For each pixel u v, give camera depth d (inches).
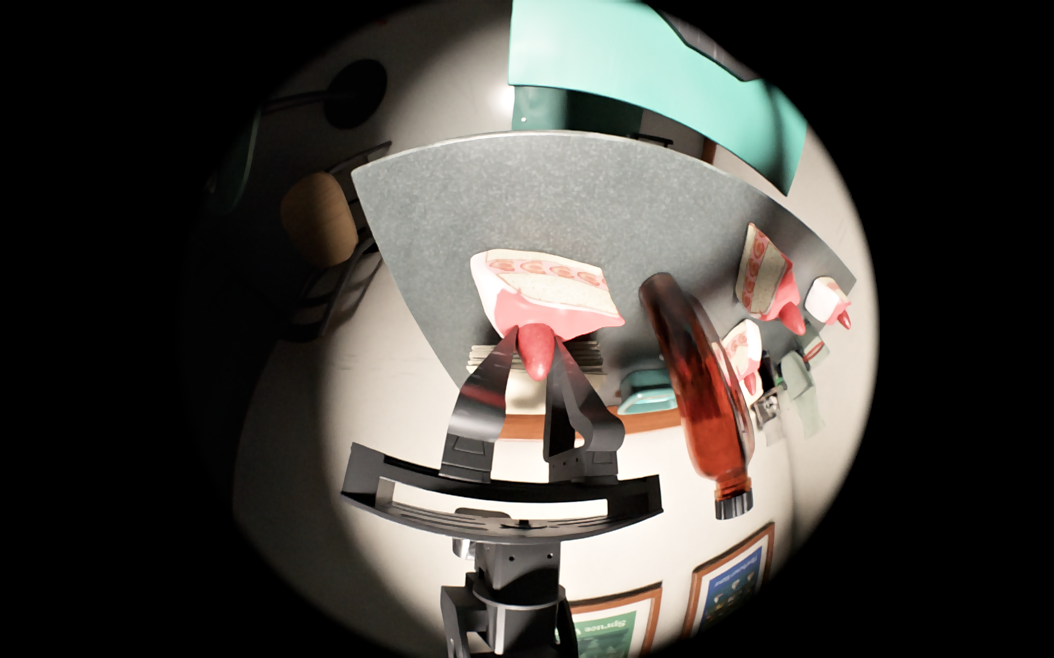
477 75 17.64
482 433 3.03
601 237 6.23
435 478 2.53
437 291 8.11
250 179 15.78
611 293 8.02
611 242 6.34
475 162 4.53
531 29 2.39
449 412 19.11
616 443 3.56
